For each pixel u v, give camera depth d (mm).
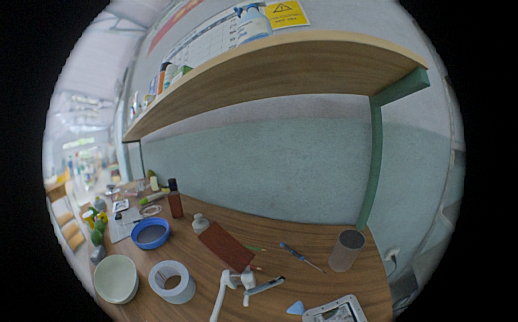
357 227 310
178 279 182
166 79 311
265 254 302
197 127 605
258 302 149
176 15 601
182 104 331
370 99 243
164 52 712
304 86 263
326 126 363
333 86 236
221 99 351
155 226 375
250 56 148
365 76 145
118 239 216
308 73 195
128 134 567
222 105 420
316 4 213
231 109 501
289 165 442
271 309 128
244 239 373
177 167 755
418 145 178
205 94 289
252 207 543
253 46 131
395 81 104
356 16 151
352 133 326
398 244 224
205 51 501
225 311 121
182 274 172
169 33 669
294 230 397
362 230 293
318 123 373
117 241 204
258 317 109
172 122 573
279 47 125
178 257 260
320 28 267
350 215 362
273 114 433
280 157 451
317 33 91
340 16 195
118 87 1137
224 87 263
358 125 311
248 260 199
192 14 506
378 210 302
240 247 216
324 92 287
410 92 76
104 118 5256
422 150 165
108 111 4550
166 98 251
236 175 547
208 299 146
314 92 298
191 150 654
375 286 79
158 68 770
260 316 111
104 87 2266
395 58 52
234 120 504
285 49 129
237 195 566
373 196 270
